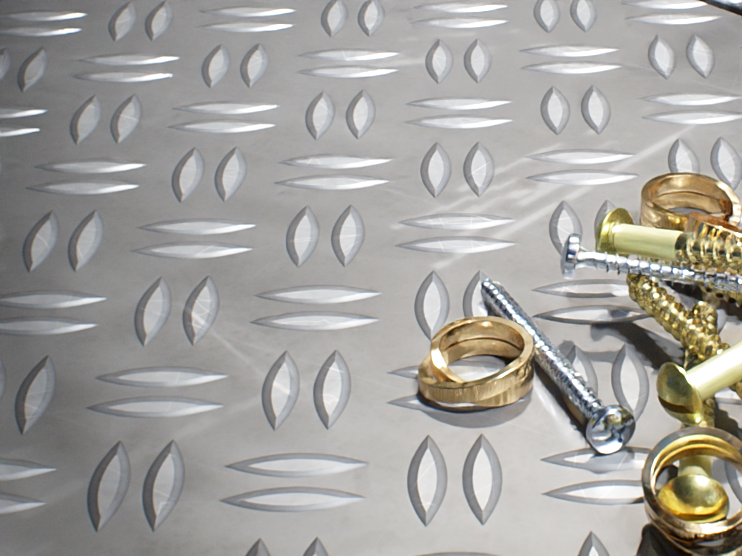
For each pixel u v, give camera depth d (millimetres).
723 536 327
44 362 383
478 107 480
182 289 407
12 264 416
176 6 534
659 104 480
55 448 358
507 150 460
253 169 452
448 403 367
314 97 485
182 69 499
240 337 391
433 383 368
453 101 482
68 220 432
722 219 415
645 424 365
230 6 534
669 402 349
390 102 482
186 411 369
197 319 397
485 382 364
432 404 370
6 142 465
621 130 468
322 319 397
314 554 332
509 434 362
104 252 420
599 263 384
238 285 408
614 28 520
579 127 470
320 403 371
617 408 353
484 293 400
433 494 346
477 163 454
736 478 350
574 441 360
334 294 405
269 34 518
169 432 363
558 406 370
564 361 374
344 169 452
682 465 341
